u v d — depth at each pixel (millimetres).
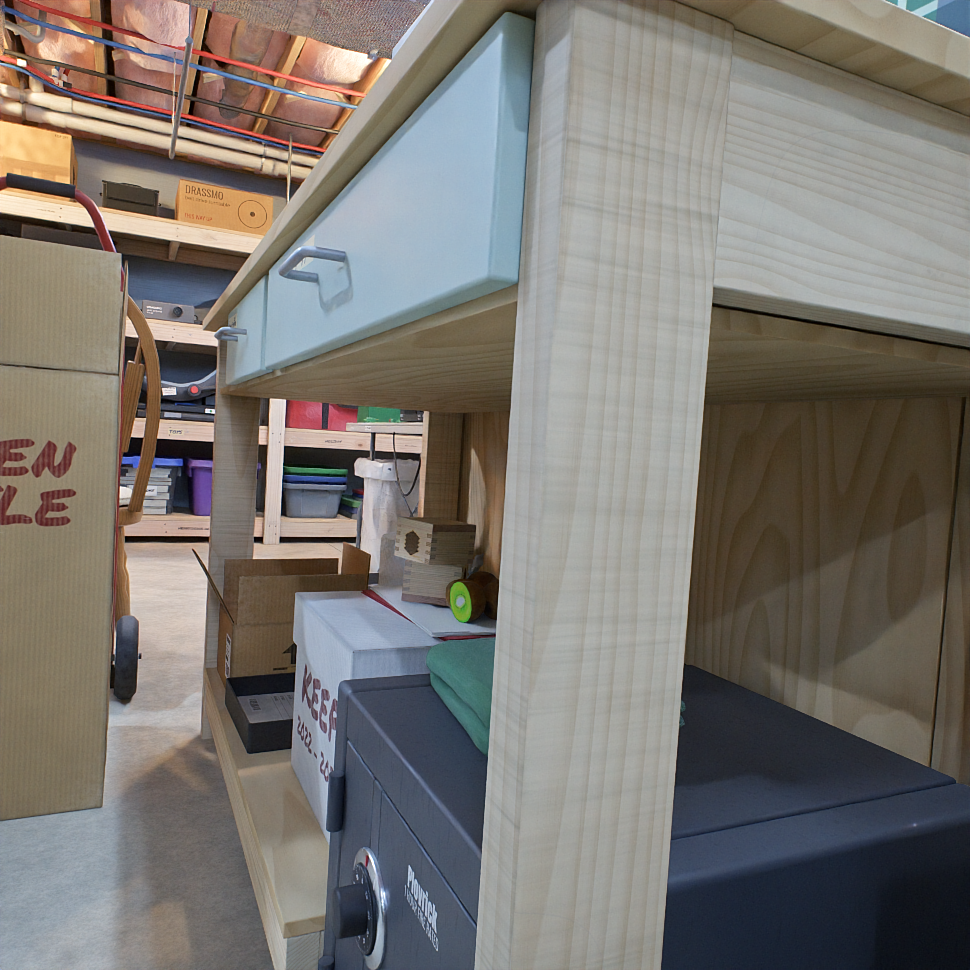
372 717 685
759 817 542
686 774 605
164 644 2333
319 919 816
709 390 795
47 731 1282
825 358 508
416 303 452
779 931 492
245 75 3794
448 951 507
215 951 982
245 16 2774
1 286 1202
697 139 357
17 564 1245
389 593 1150
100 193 4176
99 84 3956
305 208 700
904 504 798
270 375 1028
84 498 1279
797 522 923
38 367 1272
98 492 1287
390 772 624
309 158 4573
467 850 483
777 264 389
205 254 4821
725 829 522
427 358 658
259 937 1014
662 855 381
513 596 357
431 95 440
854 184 407
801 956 503
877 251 418
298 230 777
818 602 892
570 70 327
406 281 469
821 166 396
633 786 370
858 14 366
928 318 440
